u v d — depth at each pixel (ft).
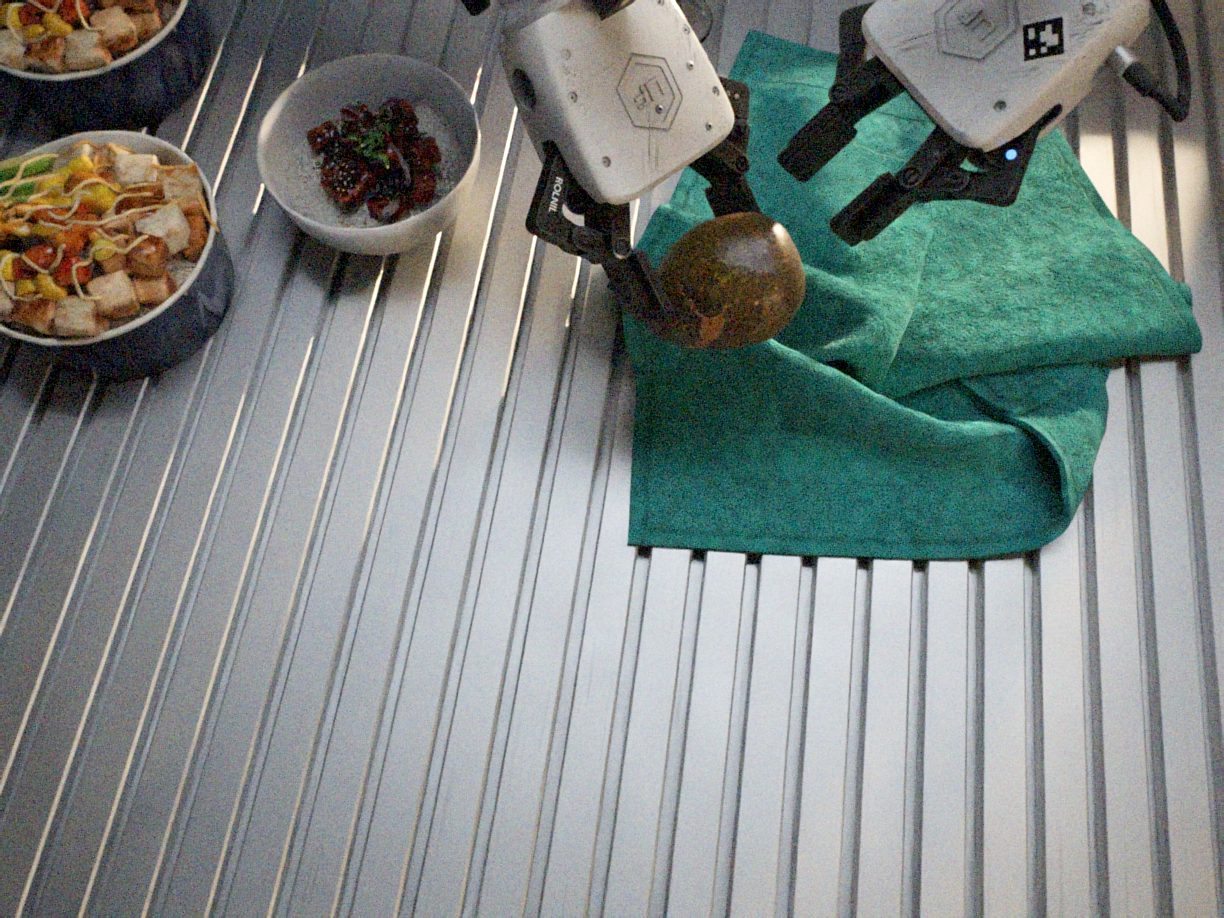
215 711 2.116
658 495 2.238
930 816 1.991
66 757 2.044
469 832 1.985
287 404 2.343
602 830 2.022
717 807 2.000
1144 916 1.921
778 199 2.524
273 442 2.306
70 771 2.046
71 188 2.197
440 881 1.951
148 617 2.153
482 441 2.304
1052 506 2.216
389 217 2.339
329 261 2.491
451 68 2.723
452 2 2.813
